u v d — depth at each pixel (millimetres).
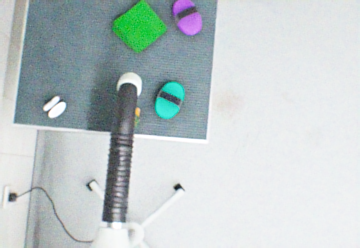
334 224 2205
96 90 1403
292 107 2255
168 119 1402
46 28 1417
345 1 2321
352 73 2284
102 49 1417
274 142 2235
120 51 1418
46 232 2152
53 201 2168
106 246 1080
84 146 2199
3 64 1582
